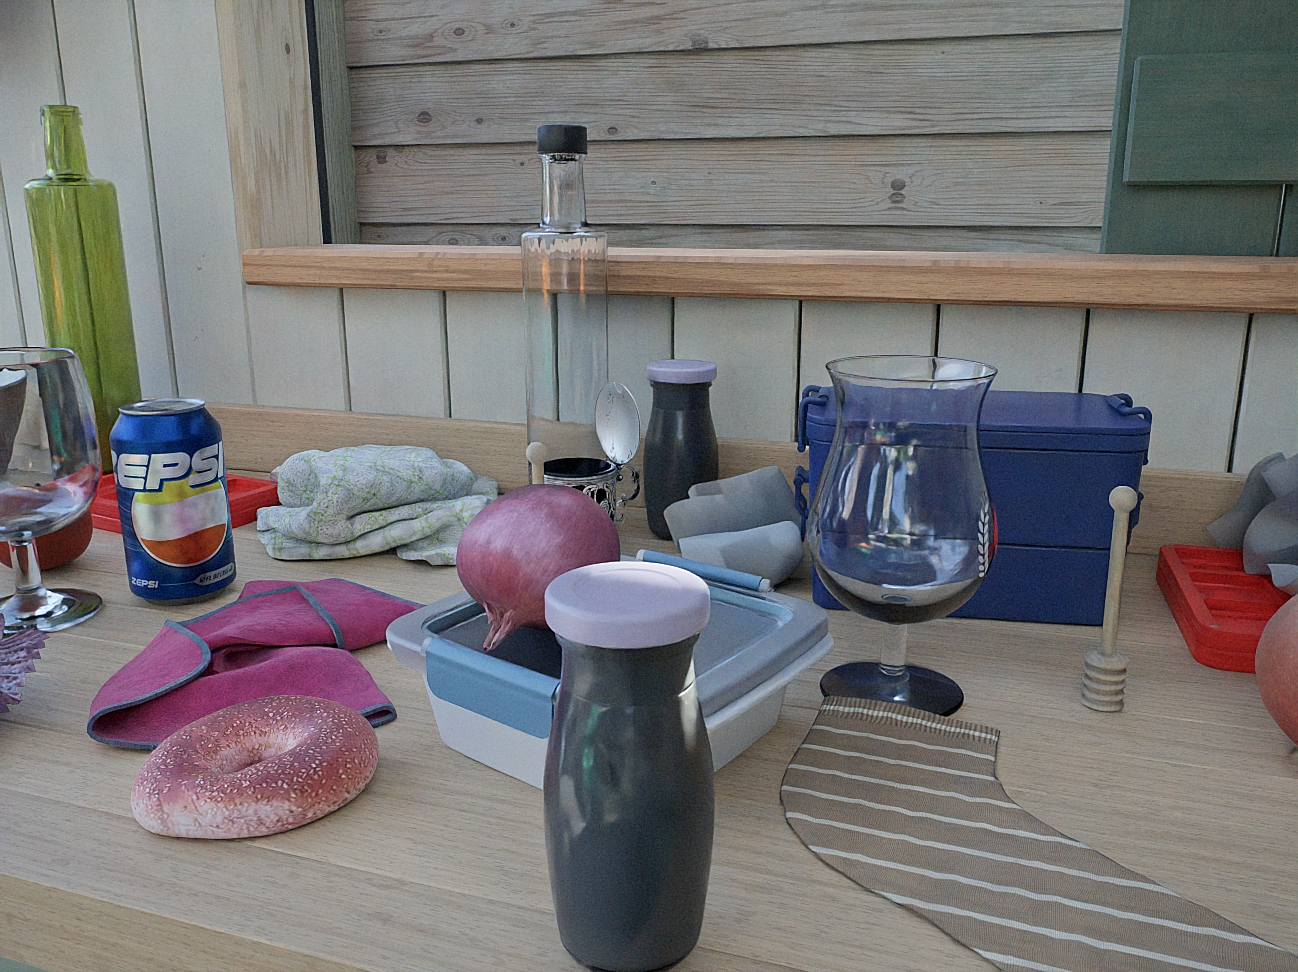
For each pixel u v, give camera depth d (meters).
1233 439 0.740
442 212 1.736
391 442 0.929
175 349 1.001
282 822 0.419
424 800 0.447
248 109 0.915
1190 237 0.802
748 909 0.378
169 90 0.935
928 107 1.462
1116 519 0.505
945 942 0.361
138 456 0.628
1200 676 0.560
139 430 0.628
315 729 0.453
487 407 0.908
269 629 0.565
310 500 0.748
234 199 0.941
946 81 1.449
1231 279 0.678
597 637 0.308
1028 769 0.470
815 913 0.376
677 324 0.836
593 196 1.648
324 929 0.368
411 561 0.742
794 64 1.510
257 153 0.930
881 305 0.782
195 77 0.923
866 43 1.474
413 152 1.735
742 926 0.369
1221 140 0.769
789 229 1.569
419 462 0.809
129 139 0.961
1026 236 1.467
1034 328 0.752
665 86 1.574
